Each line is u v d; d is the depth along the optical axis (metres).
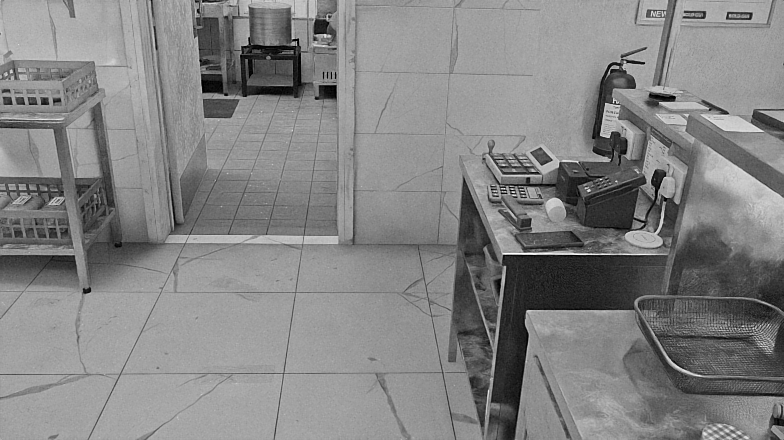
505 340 1.818
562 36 3.232
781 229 1.411
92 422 2.329
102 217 3.299
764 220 1.401
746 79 3.362
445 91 3.312
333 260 3.448
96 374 2.564
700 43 3.278
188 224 3.776
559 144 3.451
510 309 1.780
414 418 2.400
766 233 1.413
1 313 2.916
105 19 3.099
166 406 2.415
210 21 6.582
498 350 1.830
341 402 2.465
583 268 1.740
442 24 3.182
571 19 3.202
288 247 3.562
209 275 3.270
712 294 1.468
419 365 2.679
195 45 4.146
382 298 3.129
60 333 2.797
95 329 2.831
